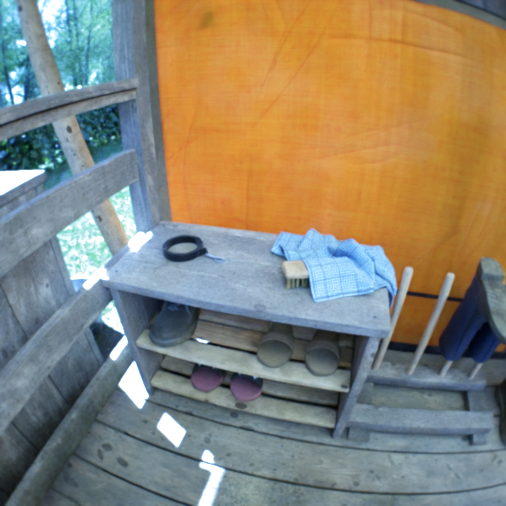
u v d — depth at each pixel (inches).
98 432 35.14
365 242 39.18
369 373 39.52
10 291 26.07
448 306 39.85
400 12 24.30
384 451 32.57
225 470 31.82
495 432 30.22
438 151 30.63
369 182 35.24
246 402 36.94
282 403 36.62
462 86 25.98
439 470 28.17
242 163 38.56
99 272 32.79
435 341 43.39
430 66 26.29
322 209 38.67
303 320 25.71
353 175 35.41
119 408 38.66
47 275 30.96
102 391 33.67
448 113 28.10
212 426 37.02
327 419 34.25
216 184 41.17
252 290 28.67
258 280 29.89
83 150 43.91
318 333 35.26
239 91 34.05
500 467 25.25
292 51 30.18
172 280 30.08
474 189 31.09
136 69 30.13
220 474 31.36
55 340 26.15
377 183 34.98
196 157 39.90
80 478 29.13
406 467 29.69
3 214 24.32
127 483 29.57
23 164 130.12
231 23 30.07
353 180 35.72
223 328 37.27
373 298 27.14
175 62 34.05
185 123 37.89
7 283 25.64
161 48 33.47
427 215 34.77
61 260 32.86
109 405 38.93
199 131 38.04
